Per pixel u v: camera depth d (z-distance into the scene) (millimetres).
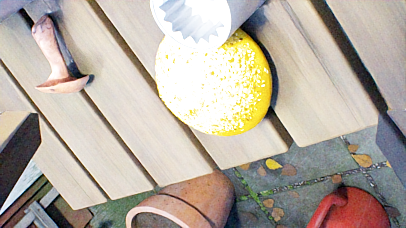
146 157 427
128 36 362
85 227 1594
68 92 391
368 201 1300
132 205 1710
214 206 1461
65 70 394
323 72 303
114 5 352
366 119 306
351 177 1326
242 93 302
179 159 409
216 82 300
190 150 397
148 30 350
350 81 297
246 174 1507
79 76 411
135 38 360
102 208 1635
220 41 267
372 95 301
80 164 489
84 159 474
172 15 282
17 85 467
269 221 1575
